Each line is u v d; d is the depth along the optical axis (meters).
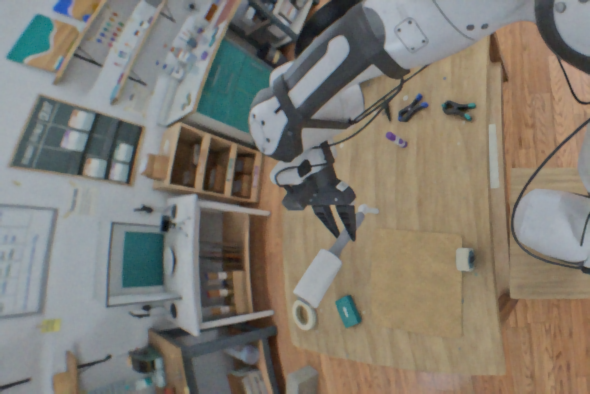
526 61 1.867
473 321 0.734
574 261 0.413
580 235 0.391
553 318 1.524
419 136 0.851
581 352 1.477
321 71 0.207
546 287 0.741
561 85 1.823
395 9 0.209
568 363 1.463
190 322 0.744
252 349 1.174
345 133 0.860
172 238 0.851
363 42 0.201
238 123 1.337
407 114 0.848
